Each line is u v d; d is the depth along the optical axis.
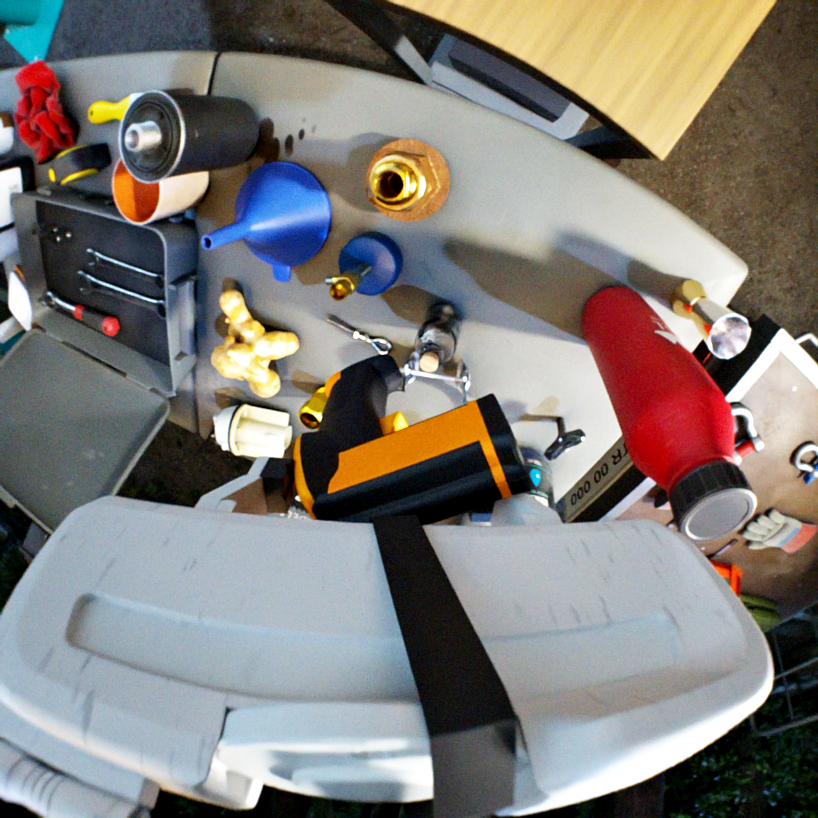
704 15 0.133
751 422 0.459
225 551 0.084
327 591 0.078
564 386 0.399
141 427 0.442
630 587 0.080
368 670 0.063
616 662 0.063
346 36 0.690
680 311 0.298
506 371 0.406
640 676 0.057
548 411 0.424
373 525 0.098
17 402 0.392
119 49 0.702
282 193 0.300
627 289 0.305
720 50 0.147
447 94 0.252
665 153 0.224
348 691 0.058
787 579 0.712
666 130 0.212
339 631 0.068
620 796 1.866
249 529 0.093
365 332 0.416
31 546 0.315
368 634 0.068
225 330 0.457
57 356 0.452
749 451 0.483
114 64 0.242
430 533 0.098
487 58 0.522
